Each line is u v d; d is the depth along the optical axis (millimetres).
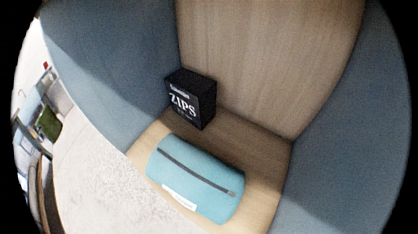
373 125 58
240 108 580
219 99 624
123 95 367
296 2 168
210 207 281
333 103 232
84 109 225
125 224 335
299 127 431
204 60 507
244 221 310
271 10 231
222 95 592
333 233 55
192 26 411
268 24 268
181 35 470
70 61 127
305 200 204
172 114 614
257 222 302
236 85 504
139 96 444
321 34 180
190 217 322
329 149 199
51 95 443
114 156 570
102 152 572
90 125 709
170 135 431
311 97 322
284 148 487
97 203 351
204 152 406
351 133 126
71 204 240
